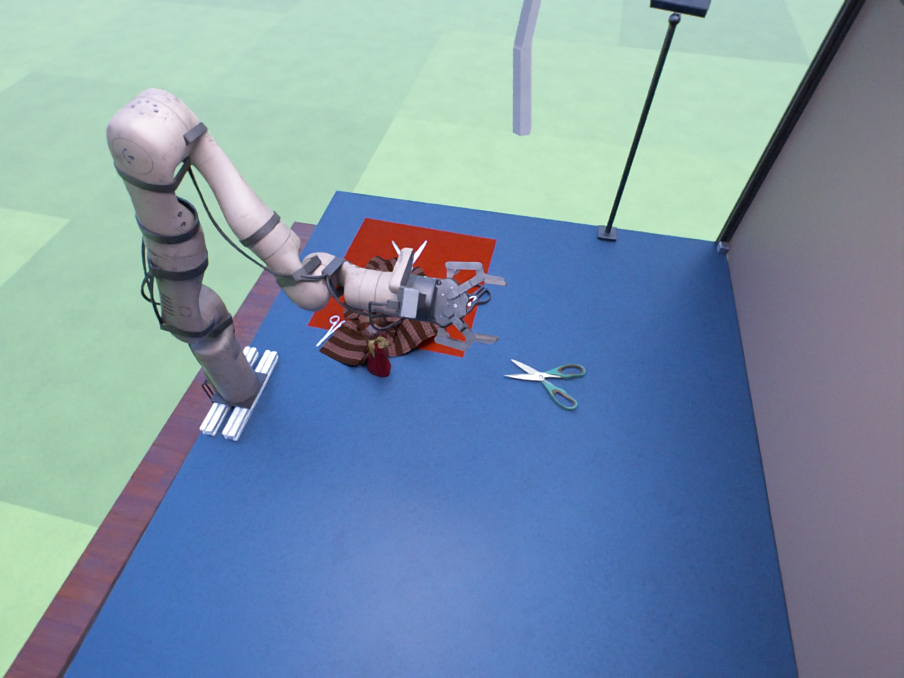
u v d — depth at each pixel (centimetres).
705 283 154.2
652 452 121.0
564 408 127.7
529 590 103.0
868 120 101.1
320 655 96.3
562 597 102.2
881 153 95.5
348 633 98.5
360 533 109.9
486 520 111.5
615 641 97.5
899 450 79.3
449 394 130.9
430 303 83.9
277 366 136.5
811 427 102.7
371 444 122.6
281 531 110.3
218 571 105.4
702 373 134.5
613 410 127.9
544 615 100.2
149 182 72.0
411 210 175.7
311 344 140.9
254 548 108.1
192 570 105.6
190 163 76.8
